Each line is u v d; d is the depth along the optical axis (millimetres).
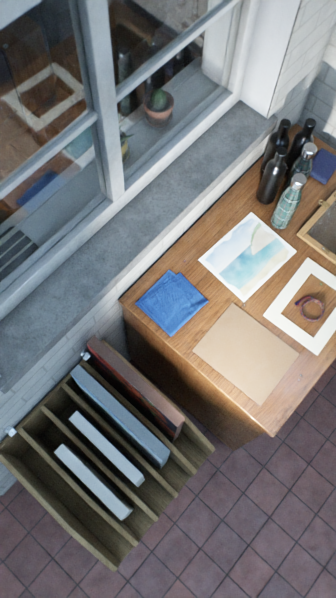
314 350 1665
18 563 2175
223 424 2017
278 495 2306
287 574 2189
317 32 1560
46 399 1782
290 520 2269
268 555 2214
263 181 1756
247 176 1911
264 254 1789
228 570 2188
